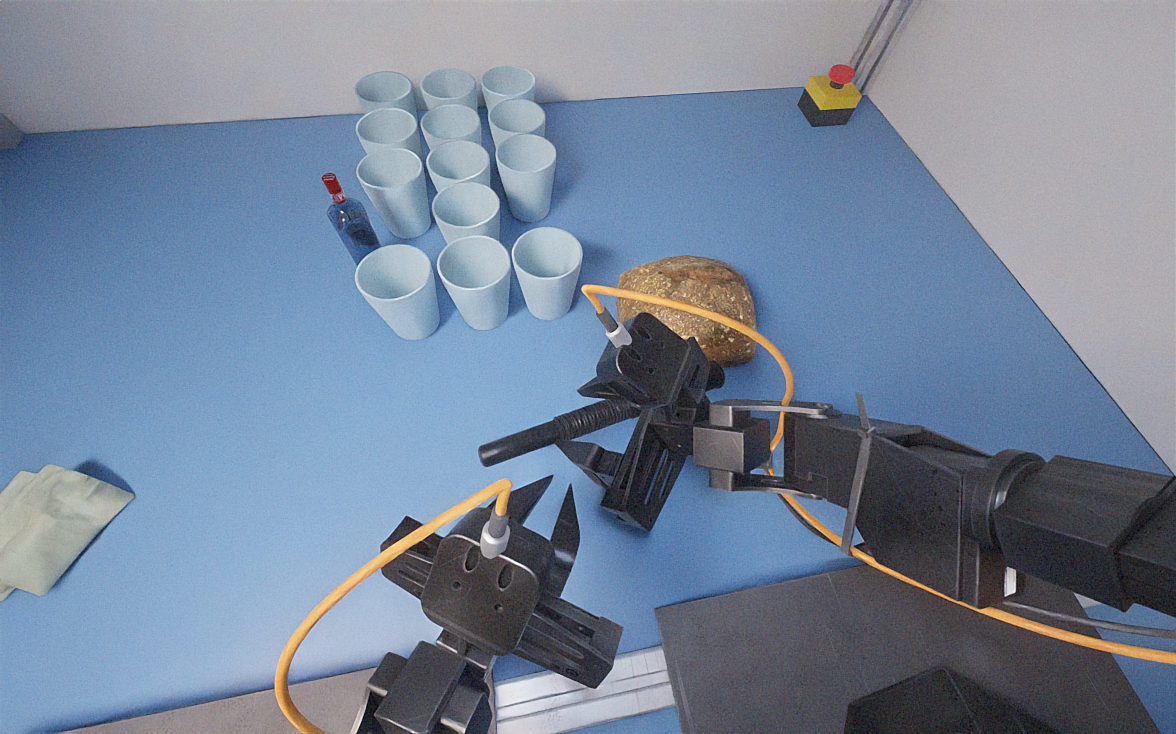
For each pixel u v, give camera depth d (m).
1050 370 0.601
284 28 0.674
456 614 0.202
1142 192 0.532
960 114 0.726
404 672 0.224
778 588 0.414
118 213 0.657
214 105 0.744
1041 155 0.625
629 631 0.433
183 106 0.738
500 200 0.707
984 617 0.411
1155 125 0.514
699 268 0.548
